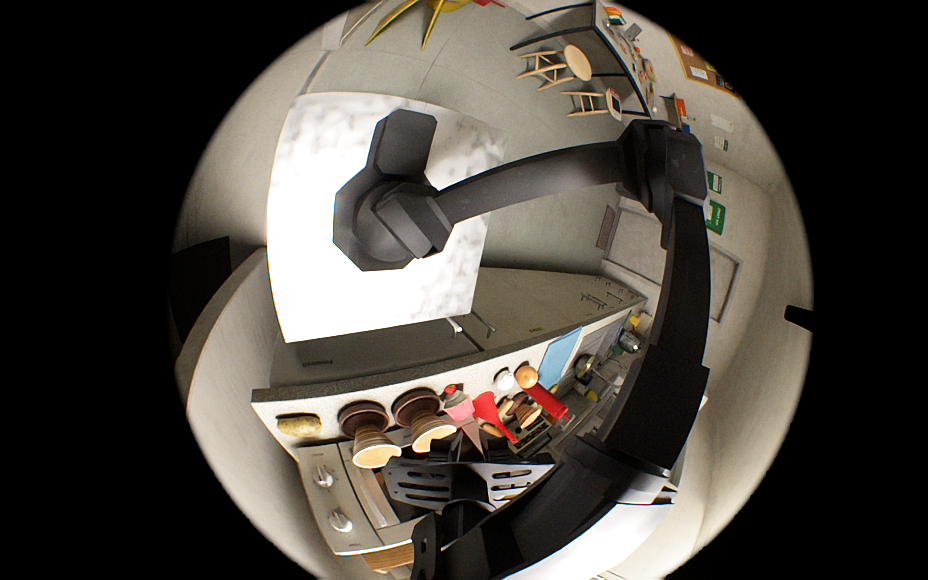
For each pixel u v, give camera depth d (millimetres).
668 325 55
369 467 263
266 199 478
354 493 211
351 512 168
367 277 364
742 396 700
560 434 945
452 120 303
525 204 1515
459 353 528
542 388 663
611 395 1533
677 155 66
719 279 1582
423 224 230
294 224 226
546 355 697
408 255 319
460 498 104
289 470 294
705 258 56
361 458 261
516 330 720
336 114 172
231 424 112
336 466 242
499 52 668
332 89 383
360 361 391
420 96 691
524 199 201
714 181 1242
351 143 224
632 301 1870
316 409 253
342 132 201
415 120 230
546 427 825
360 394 307
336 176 239
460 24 387
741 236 1104
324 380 310
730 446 479
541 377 776
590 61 854
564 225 1934
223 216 289
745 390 691
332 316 344
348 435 295
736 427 551
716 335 1561
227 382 158
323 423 271
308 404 239
